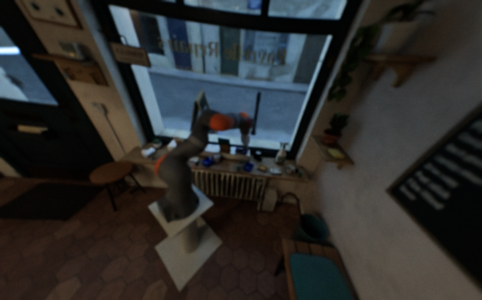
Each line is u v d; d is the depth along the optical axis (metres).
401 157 0.836
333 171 1.358
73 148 1.793
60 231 1.614
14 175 2.074
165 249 1.500
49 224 1.663
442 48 0.760
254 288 1.344
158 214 1.111
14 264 1.422
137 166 1.822
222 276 1.383
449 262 0.653
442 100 0.722
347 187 1.174
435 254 0.690
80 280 1.345
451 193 0.642
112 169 1.666
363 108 1.125
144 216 1.748
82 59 1.188
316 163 1.628
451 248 0.634
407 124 0.833
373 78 1.054
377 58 0.825
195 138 0.953
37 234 1.593
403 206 0.788
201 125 1.005
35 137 1.634
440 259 0.676
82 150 1.801
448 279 0.655
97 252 1.484
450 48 0.734
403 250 0.797
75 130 1.643
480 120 0.602
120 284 1.325
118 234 1.600
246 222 1.764
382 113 0.975
